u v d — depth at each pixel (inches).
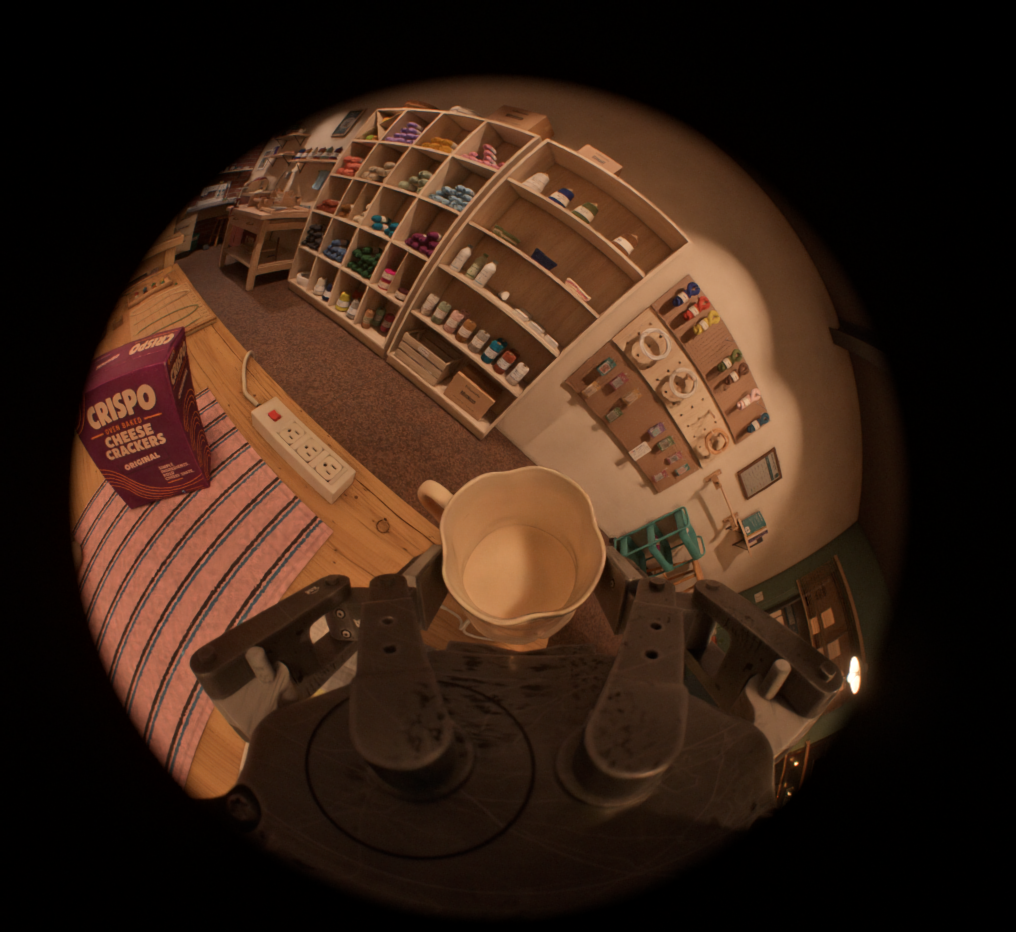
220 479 8.74
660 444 60.45
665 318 41.39
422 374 62.74
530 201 31.95
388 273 45.48
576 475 80.23
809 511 45.45
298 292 52.82
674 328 41.90
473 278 46.03
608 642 64.84
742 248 18.37
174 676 3.00
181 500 6.65
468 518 5.12
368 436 50.26
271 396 12.64
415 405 62.90
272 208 20.31
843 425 22.84
